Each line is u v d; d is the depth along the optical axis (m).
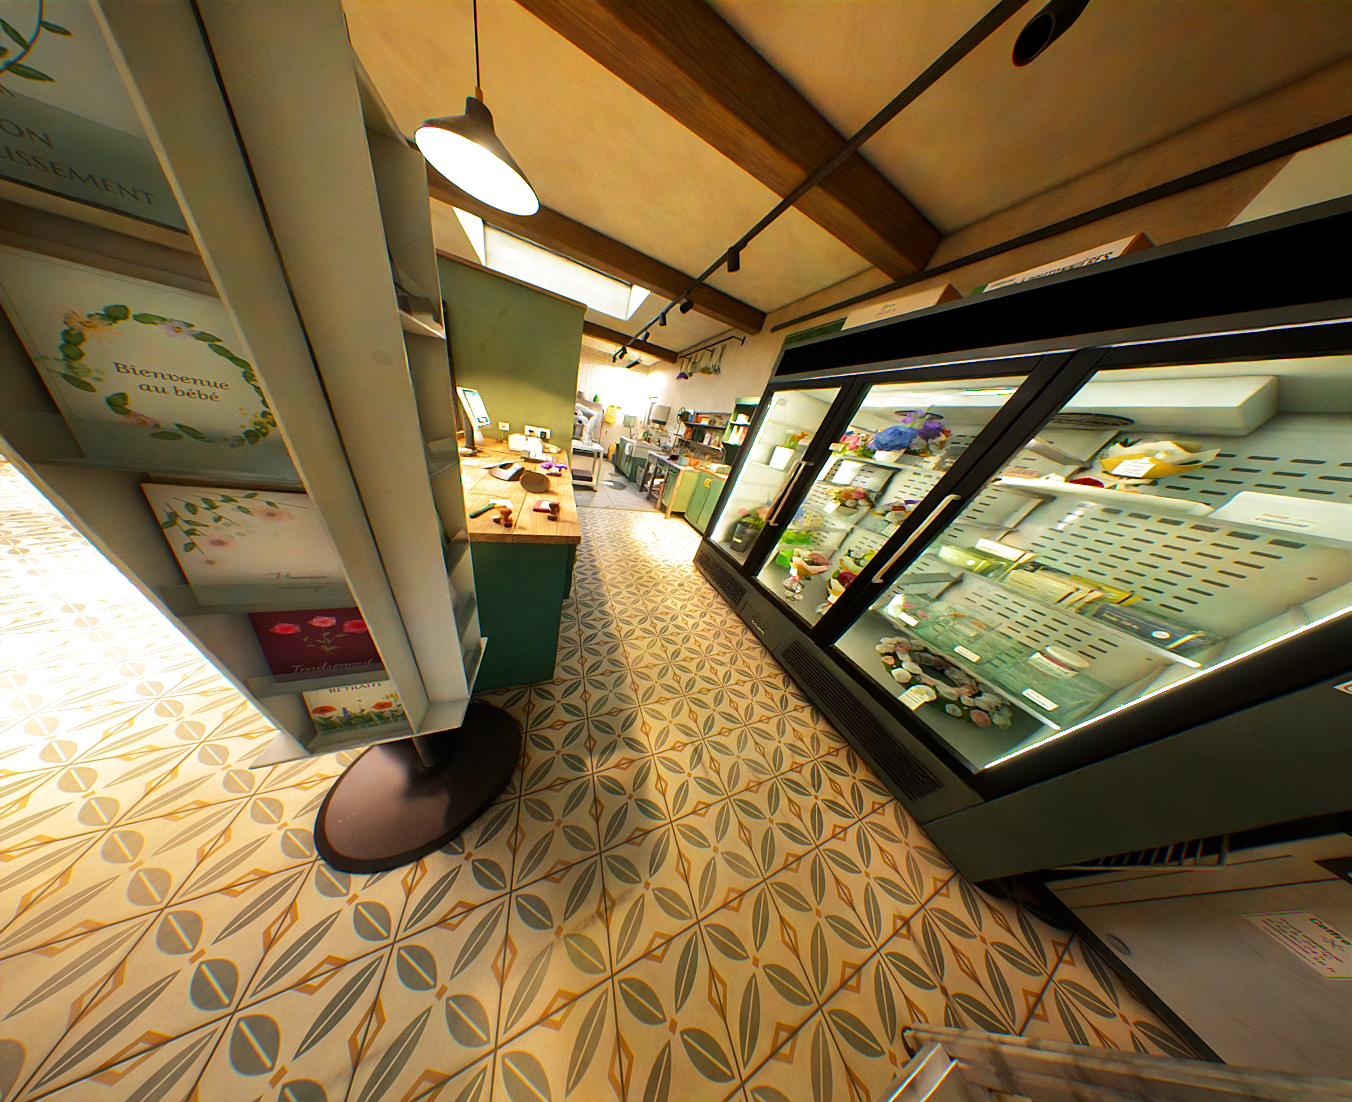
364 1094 0.441
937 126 1.134
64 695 0.814
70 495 0.210
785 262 2.129
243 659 0.340
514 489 1.053
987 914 0.774
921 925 0.730
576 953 0.593
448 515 0.470
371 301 0.235
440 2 1.083
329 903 0.589
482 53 1.219
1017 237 1.353
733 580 1.899
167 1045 0.445
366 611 0.339
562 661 1.266
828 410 1.317
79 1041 0.436
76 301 0.184
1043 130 1.078
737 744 1.075
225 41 0.161
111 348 0.196
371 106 0.230
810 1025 0.570
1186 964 0.639
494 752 0.876
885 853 0.855
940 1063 0.502
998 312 0.820
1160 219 1.027
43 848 0.582
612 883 0.692
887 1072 0.541
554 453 2.027
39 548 1.268
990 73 0.963
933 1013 0.612
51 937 0.503
